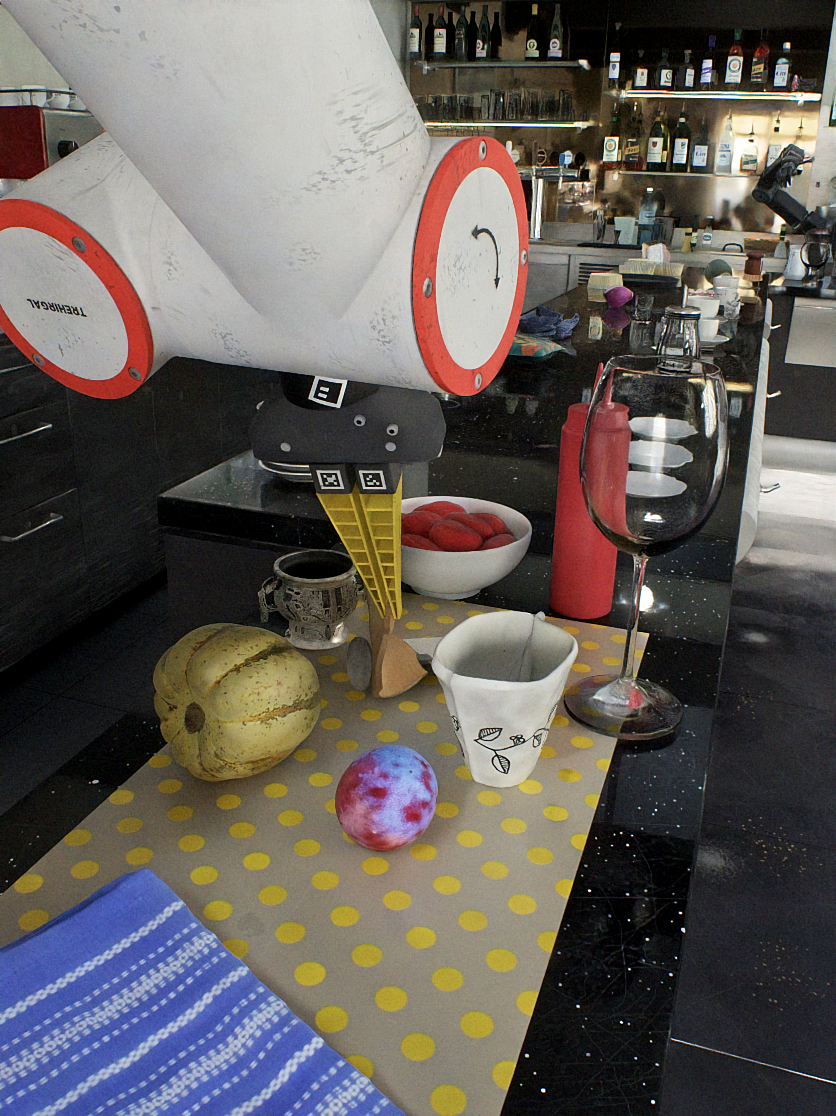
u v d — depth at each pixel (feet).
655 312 8.652
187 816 1.741
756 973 5.350
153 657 8.702
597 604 2.567
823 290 11.286
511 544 2.553
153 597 9.914
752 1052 4.846
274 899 1.547
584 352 6.536
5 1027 1.246
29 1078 1.182
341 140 0.777
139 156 0.774
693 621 2.588
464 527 2.625
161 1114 1.140
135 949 1.371
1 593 7.560
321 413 1.665
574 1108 1.212
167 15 0.636
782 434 12.234
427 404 1.697
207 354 1.097
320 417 1.671
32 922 1.480
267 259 0.861
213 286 0.993
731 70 16.755
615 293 8.770
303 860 1.638
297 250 0.849
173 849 1.654
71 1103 1.155
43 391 7.668
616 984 1.408
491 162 0.953
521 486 3.675
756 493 4.222
